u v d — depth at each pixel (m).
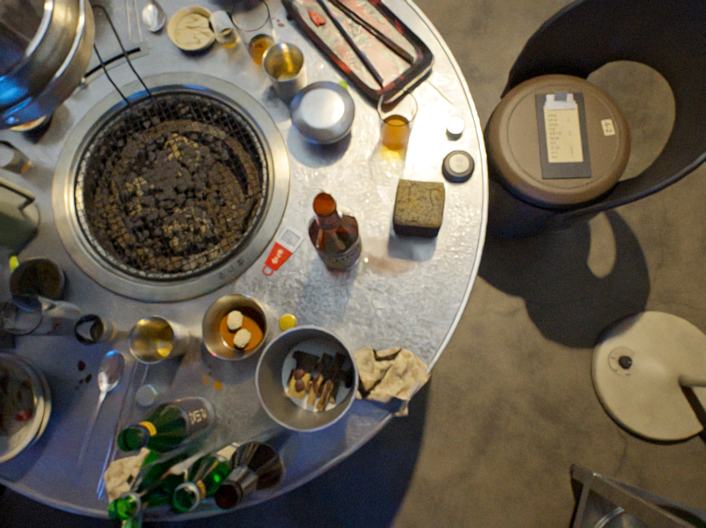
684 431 1.356
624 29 1.027
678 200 1.519
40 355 0.804
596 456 1.391
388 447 1.418
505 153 1.120
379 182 0.835
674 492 1.365
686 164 0.893
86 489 0.762
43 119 0.848
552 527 1.361
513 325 1.468
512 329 1.466
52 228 0.844
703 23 0.906
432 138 0.846
